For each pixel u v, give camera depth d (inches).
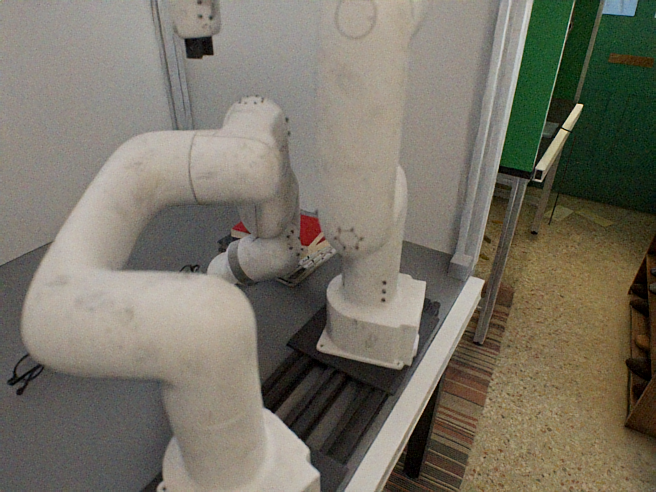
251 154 16.59
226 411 12.66
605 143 106.45
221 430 13.01
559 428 55.82
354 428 20.69
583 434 54.95
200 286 11.74
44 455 20.39
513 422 56.77
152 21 39.70
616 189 109.86
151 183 16.51
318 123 14.99
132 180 15.90
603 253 92.34
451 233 35.05
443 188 33.61
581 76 80.68
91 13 34.71
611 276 85.02
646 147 102.01
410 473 49.77
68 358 11.36
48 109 34.13
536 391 61.09
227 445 13.49
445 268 34.26
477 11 26.65
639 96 98.26
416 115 32.05
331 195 16.02
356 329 23.08
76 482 19.30
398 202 18.47
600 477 49.87
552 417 57.30
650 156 102.40
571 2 41.59
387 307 23.35
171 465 15.71
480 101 29.12
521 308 76.80
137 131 41.92
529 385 62.04
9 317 28.98
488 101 27.37
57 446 20.84
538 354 67.25
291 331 28.13
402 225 21.55
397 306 23.58
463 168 31.98
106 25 36.11
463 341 69.57
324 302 30.66
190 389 11.85
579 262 89.35
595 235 98.94
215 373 11.64
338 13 12.82
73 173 37.57
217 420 12.70
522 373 63.99
